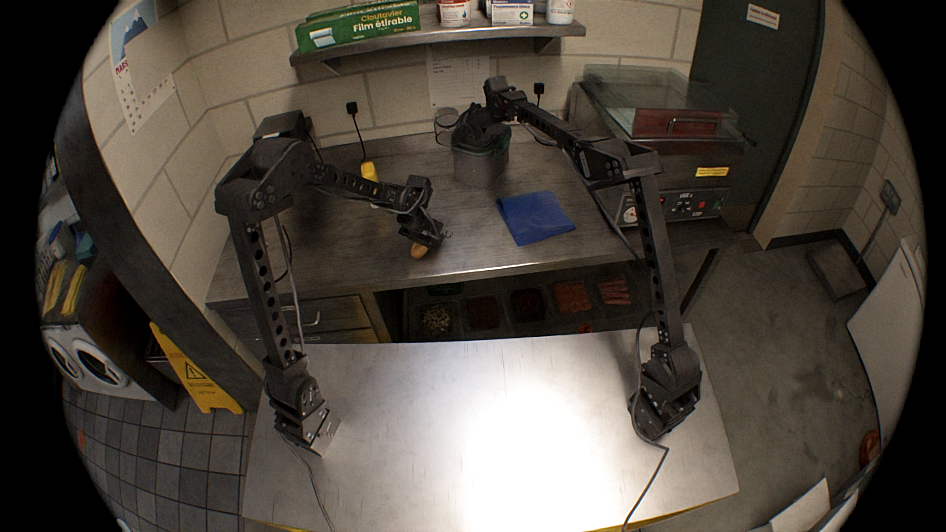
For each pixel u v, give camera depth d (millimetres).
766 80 1531
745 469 1383
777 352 1772
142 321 1503
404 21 903
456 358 850
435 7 1055
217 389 1544
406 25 913
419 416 761
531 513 624
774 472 1335
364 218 1214
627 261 2142
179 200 1002
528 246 1112
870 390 1457
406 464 693
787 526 949
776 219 2118
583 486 652
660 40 1213
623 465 673
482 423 749
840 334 1779
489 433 735
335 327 1175
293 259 1107
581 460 688
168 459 1428
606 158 603
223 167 1295
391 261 1089
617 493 636
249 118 1230
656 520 919
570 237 1131
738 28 1325
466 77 1273
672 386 604
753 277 2135
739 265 2205
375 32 906
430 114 1362
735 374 1721
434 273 1056
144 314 1529
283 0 950
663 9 1118
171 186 956
